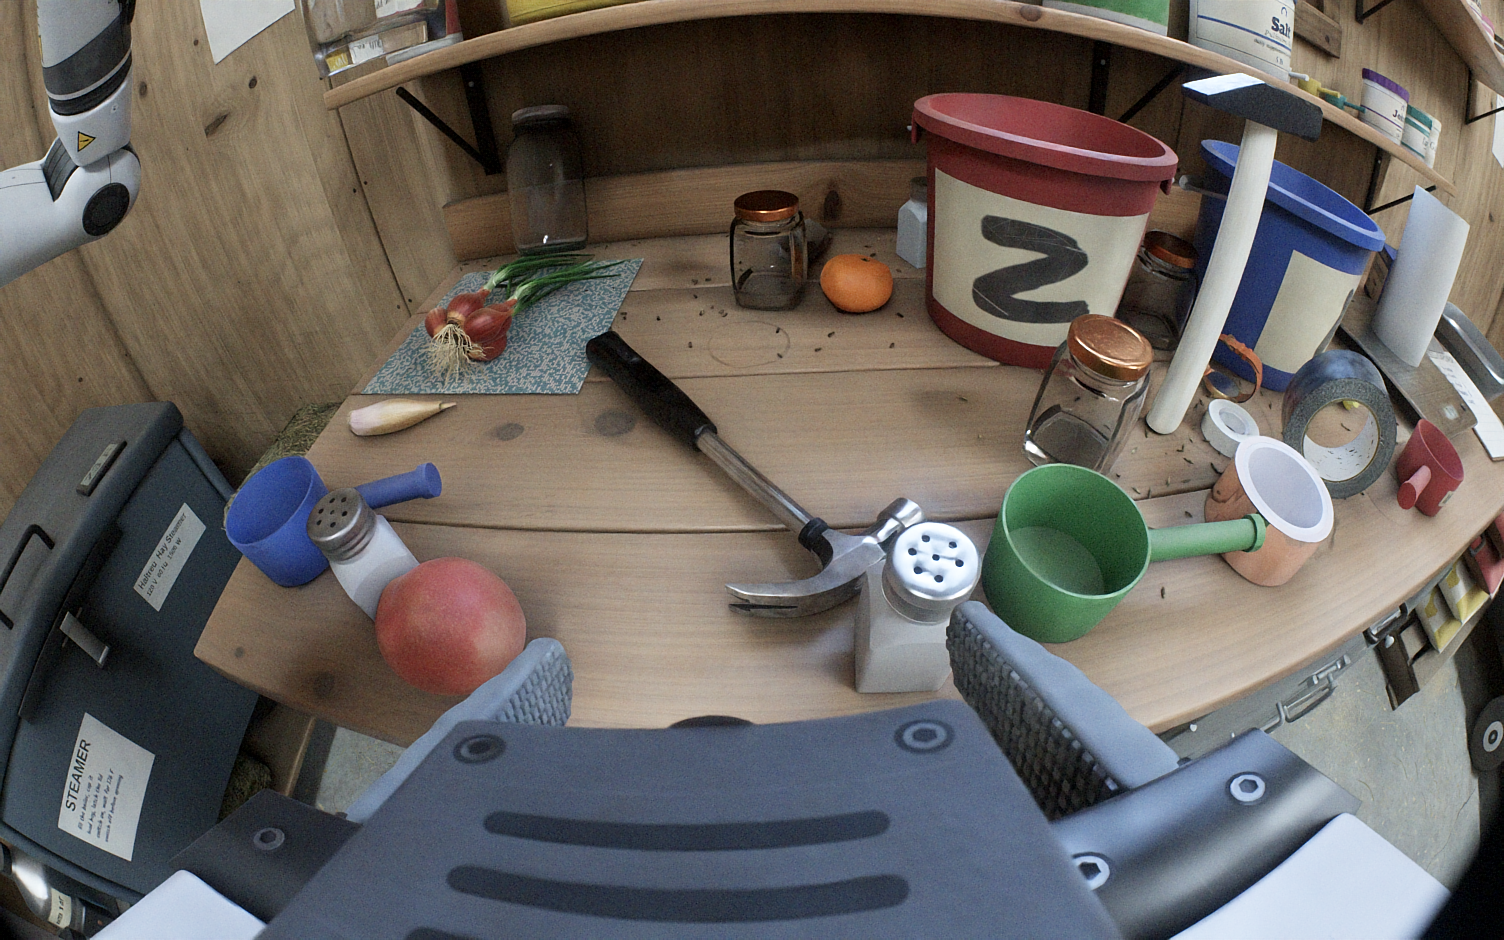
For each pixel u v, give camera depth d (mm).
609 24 389
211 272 767
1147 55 485
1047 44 510
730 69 580
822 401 428
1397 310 313
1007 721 78
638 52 570
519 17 401
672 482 377
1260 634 207
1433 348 341
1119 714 56
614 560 330
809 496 356
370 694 256
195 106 551
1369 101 317
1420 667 415
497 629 241
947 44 534
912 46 542
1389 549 196
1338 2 280
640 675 269
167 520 614
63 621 326
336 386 940
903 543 210
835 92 590
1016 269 380
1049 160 305
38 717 219
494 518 363
